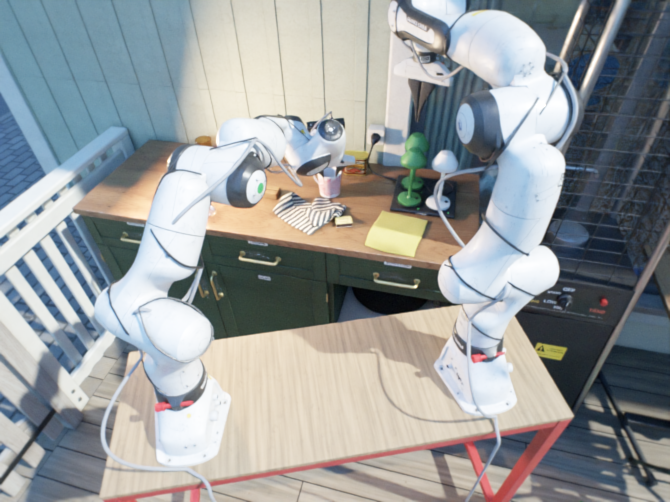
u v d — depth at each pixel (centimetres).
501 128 71.6
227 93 177.4
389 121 166.1
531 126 72.2
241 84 172.6
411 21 90.9
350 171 173.5
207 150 88.2
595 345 150.7
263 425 104.4
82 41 177.5
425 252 140.4
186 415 96.8
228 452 99.9
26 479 178.7
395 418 104.7
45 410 175.8
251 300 179.4
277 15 151.8
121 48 175.2
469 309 99.4
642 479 171.2
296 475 176.8
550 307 145.3
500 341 103.2
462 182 168.8
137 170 182.9
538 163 70.3
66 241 182.4
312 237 147.6
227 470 97.0
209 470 97.1
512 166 73.0
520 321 152.5
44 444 189.4
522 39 70.9
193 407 97.6
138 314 81.2
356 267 150.5
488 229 82.3
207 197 83.3
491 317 96.5
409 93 157.7
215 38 163.0
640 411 191.7
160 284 85.7
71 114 205.9
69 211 178.1
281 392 110.7
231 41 161.8
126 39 172.5
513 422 103.0
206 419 98.9
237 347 121.2
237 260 163.7
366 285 154.8
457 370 107.9
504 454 180.2
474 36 78.3
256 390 111.3
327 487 173.1
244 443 101.4
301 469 100.2
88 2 166.0
